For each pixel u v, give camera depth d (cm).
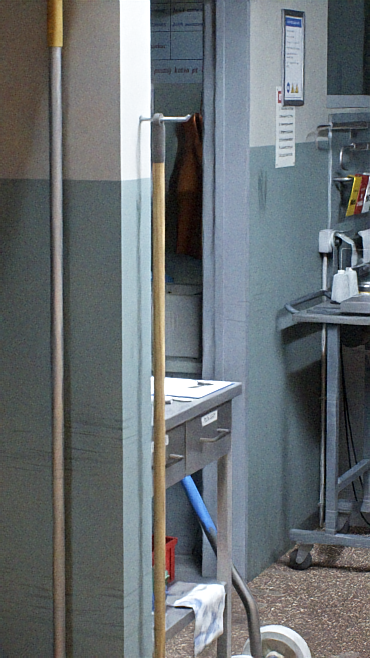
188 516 601.6
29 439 343.7
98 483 339.1
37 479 344.3
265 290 569.5
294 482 612.2
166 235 797.2
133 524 343.2
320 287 629.9
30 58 332.0
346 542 575.3
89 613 343.9
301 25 589.8
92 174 330.3
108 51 325.4
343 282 595.8
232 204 548.4
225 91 544.1
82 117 329.4
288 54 577.9
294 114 588.2
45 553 345.9
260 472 574.8
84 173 330.9
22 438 344.3
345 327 596.0
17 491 346.5
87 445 338.8
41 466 343.5
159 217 335.8
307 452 625.4
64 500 342.6
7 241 339.4
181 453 383.8
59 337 331.9
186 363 592.4
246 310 552.2
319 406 637.0
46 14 329.3
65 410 339.7
